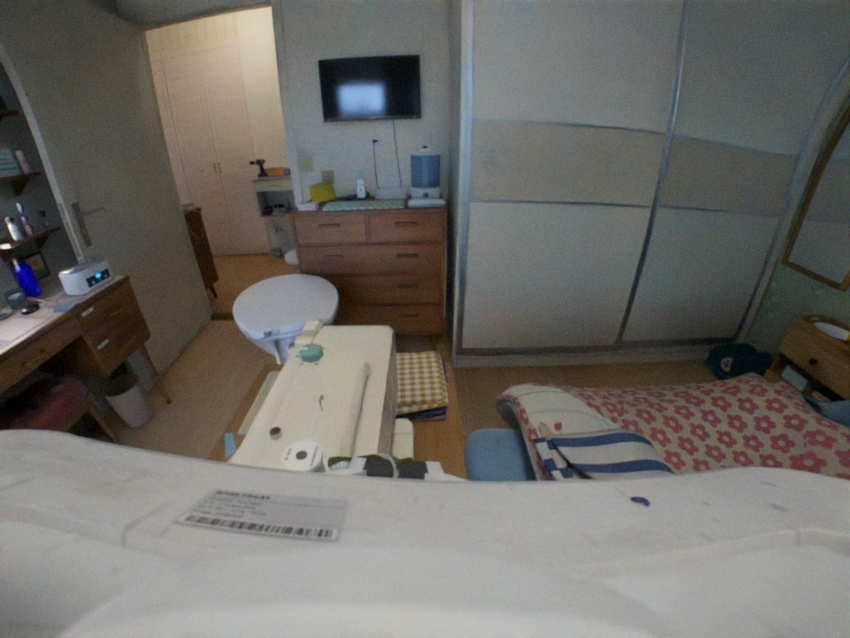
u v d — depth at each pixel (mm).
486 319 1855
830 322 1223
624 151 1417
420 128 1924
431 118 1896
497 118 1379
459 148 1444
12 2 978
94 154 1402
